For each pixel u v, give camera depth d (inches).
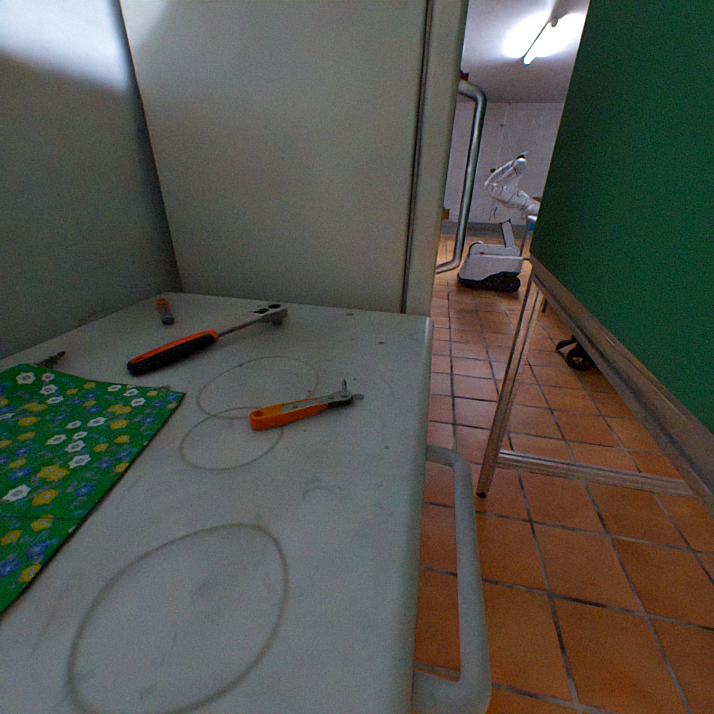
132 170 27.60
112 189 26.12
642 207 17.08
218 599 8.52
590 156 24.58
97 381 16.69
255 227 28.26
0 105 19.05
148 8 23.02
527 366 92.40
